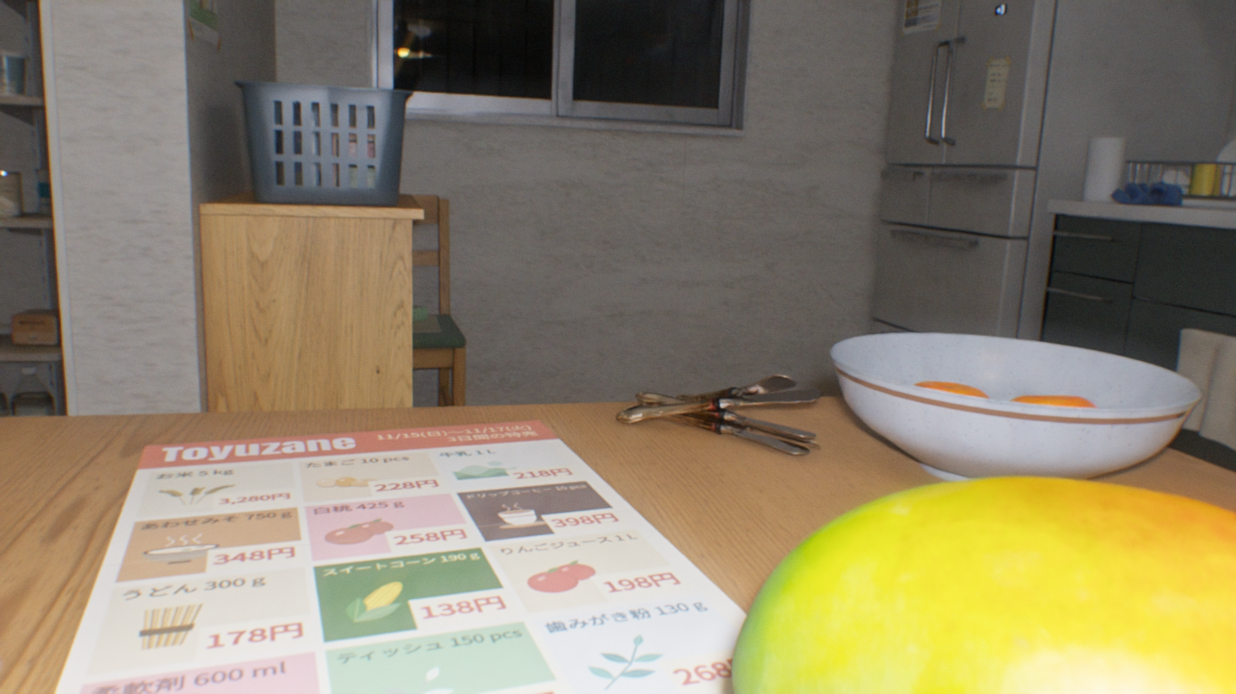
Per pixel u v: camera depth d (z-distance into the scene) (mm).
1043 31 2388
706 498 521
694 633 366
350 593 387
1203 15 2506
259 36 2231
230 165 1795
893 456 614
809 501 523
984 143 2578
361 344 1584
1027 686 168
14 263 2516
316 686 318
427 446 591
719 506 509
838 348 626
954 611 186
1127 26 2450
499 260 2859
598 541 452
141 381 1449
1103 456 492
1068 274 2394
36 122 2455
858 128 3081
